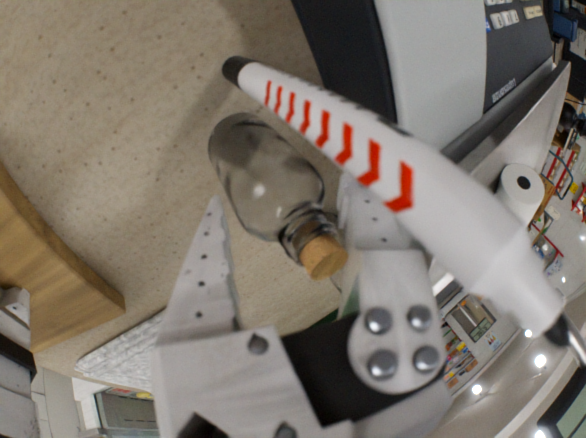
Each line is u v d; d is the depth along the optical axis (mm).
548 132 215
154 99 112
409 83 87
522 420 1513
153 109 115
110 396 722
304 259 87
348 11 75
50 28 55
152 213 154
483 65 99
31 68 61
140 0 74
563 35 171
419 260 61
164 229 166
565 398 116
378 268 60
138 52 92
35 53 58
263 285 265
